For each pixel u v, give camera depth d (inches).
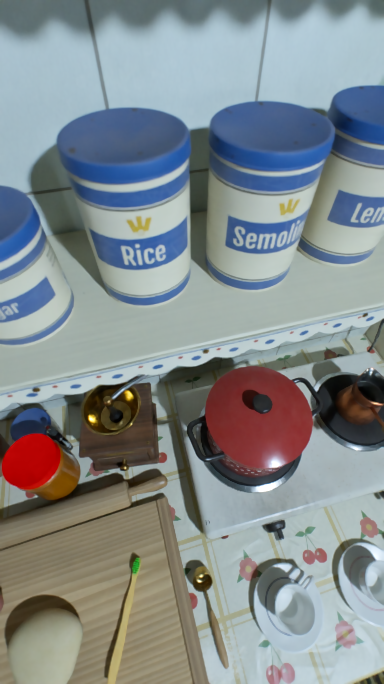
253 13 10.42
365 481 22.02
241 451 18.56
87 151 8.06
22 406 26.36
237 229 10.35
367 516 23.27
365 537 22.52
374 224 11.73
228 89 11.97
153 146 8.23
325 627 19.75
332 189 11.22
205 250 14.05
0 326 9.97
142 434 22.17
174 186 8.77
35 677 16.76
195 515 23.27
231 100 12.29
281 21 10.77
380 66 12.73
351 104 10.13
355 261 13.22
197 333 11.41
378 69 12.80
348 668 18.71
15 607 19.71
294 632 18.12
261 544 22.25
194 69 11.20
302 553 21.96
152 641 18.84
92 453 21.41
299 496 21.46
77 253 13.90
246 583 20.99
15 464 19.69
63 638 17.59
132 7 9.58
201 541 22.34
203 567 20.83
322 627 19.32
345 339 32.49
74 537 21.85
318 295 12.51
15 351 10.93
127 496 22.46
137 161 7.72
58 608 18.91
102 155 7.94
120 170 7.72
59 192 13.35
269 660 18.89
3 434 26.69
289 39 11.23
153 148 8.17
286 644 18.92
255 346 12.06
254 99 12.48
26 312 9.89
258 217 9.77
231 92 12.07
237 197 9.50
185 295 12.48
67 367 10.57
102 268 11.10
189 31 10.36
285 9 10.55
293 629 18.54
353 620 19.94
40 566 20.91
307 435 19.24
